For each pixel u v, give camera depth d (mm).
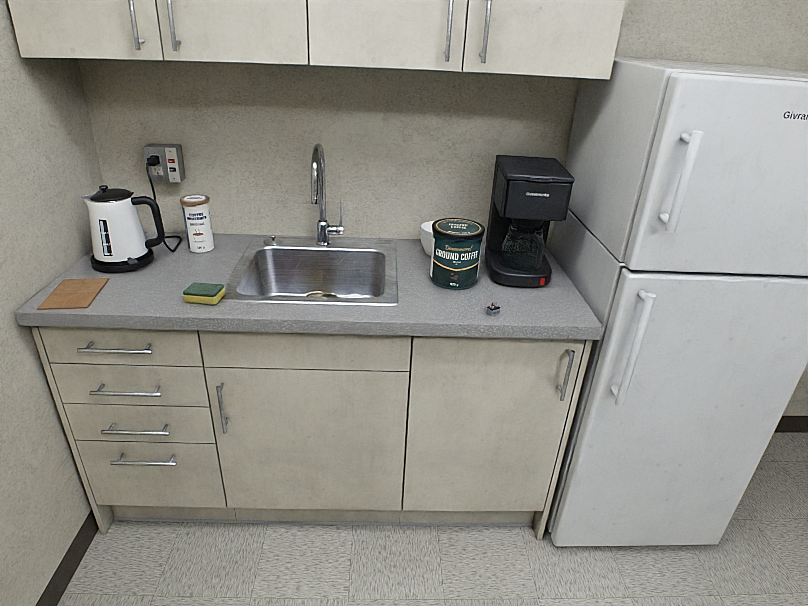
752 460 1641
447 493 1754
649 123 1231
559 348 1493
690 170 1139
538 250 1533
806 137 1170
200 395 1540
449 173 1836
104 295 1454
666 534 1795
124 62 1642
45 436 1528
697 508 1737
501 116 1750
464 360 1504
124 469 1672
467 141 1786
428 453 1667
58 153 1555
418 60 1370
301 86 1691
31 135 1427
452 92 1711
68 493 1649
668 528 1780
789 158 1192
